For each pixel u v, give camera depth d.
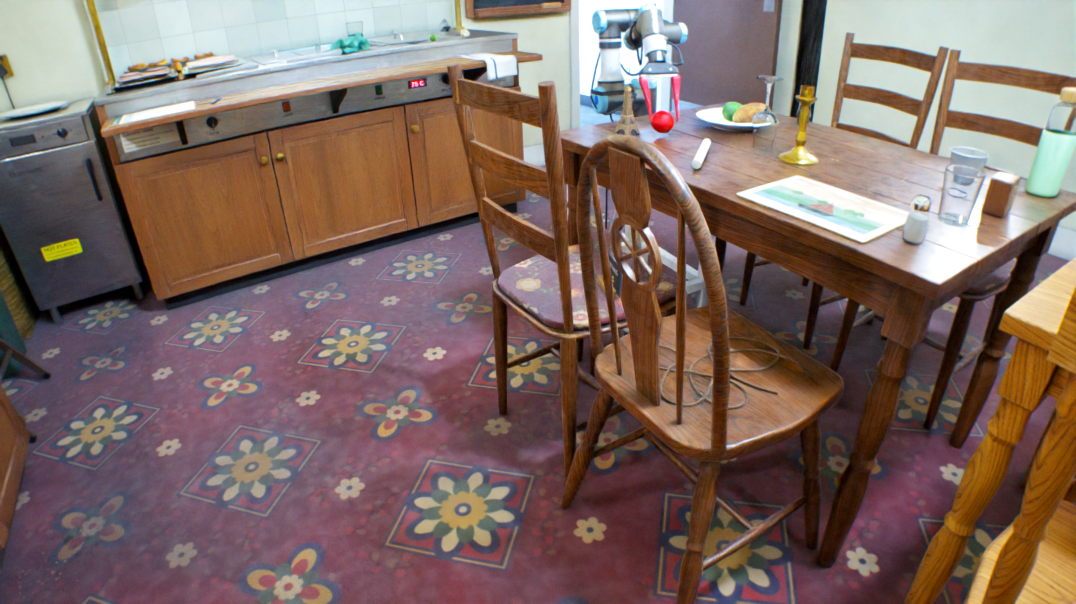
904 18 2.866
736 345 1.237
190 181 2.219
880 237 0.998
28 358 1.949
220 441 1.708
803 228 1.043
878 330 2.085
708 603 1.213
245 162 2.308
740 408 1.064
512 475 1.572
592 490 1.515
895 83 3.025
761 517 1.403
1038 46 2.391
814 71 3.436
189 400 1.883
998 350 1.378
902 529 1.330
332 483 1.559
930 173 1.311
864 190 1.209
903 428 1.634
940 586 1.011
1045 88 1.428
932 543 1.002
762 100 3.600
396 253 2.814
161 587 1.264
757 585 1.241
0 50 2.187
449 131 2.735
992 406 1.684
